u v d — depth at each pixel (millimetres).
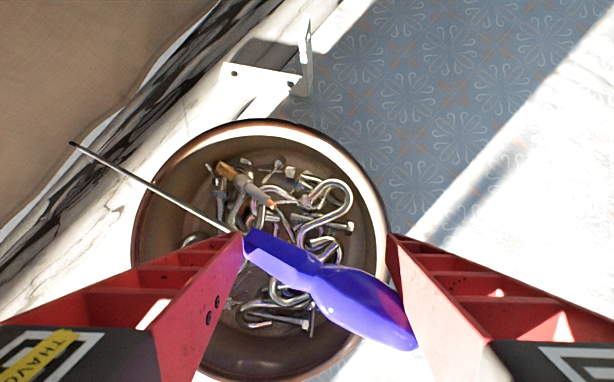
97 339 57
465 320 63
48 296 288
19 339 57
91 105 275
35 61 211
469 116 272
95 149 300
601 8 272
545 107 267
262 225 229
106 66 257
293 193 266
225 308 245
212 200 271
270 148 266
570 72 268
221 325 249
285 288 219
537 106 268
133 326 79
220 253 105
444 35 281
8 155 249
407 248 118
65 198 297
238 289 261
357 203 255
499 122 269
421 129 274
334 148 201
